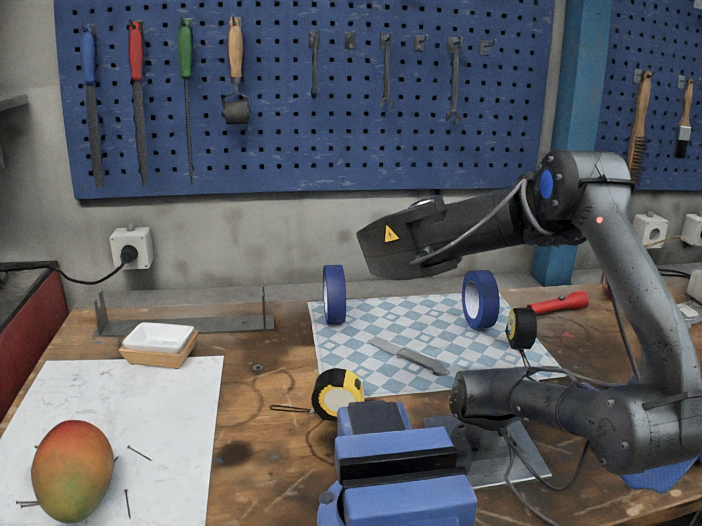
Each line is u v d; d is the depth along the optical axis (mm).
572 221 450
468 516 459
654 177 1281
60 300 1136
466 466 697
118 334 998
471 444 711
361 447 522
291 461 716
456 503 454
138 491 636
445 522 455
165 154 1062
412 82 1088
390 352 986
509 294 1230
